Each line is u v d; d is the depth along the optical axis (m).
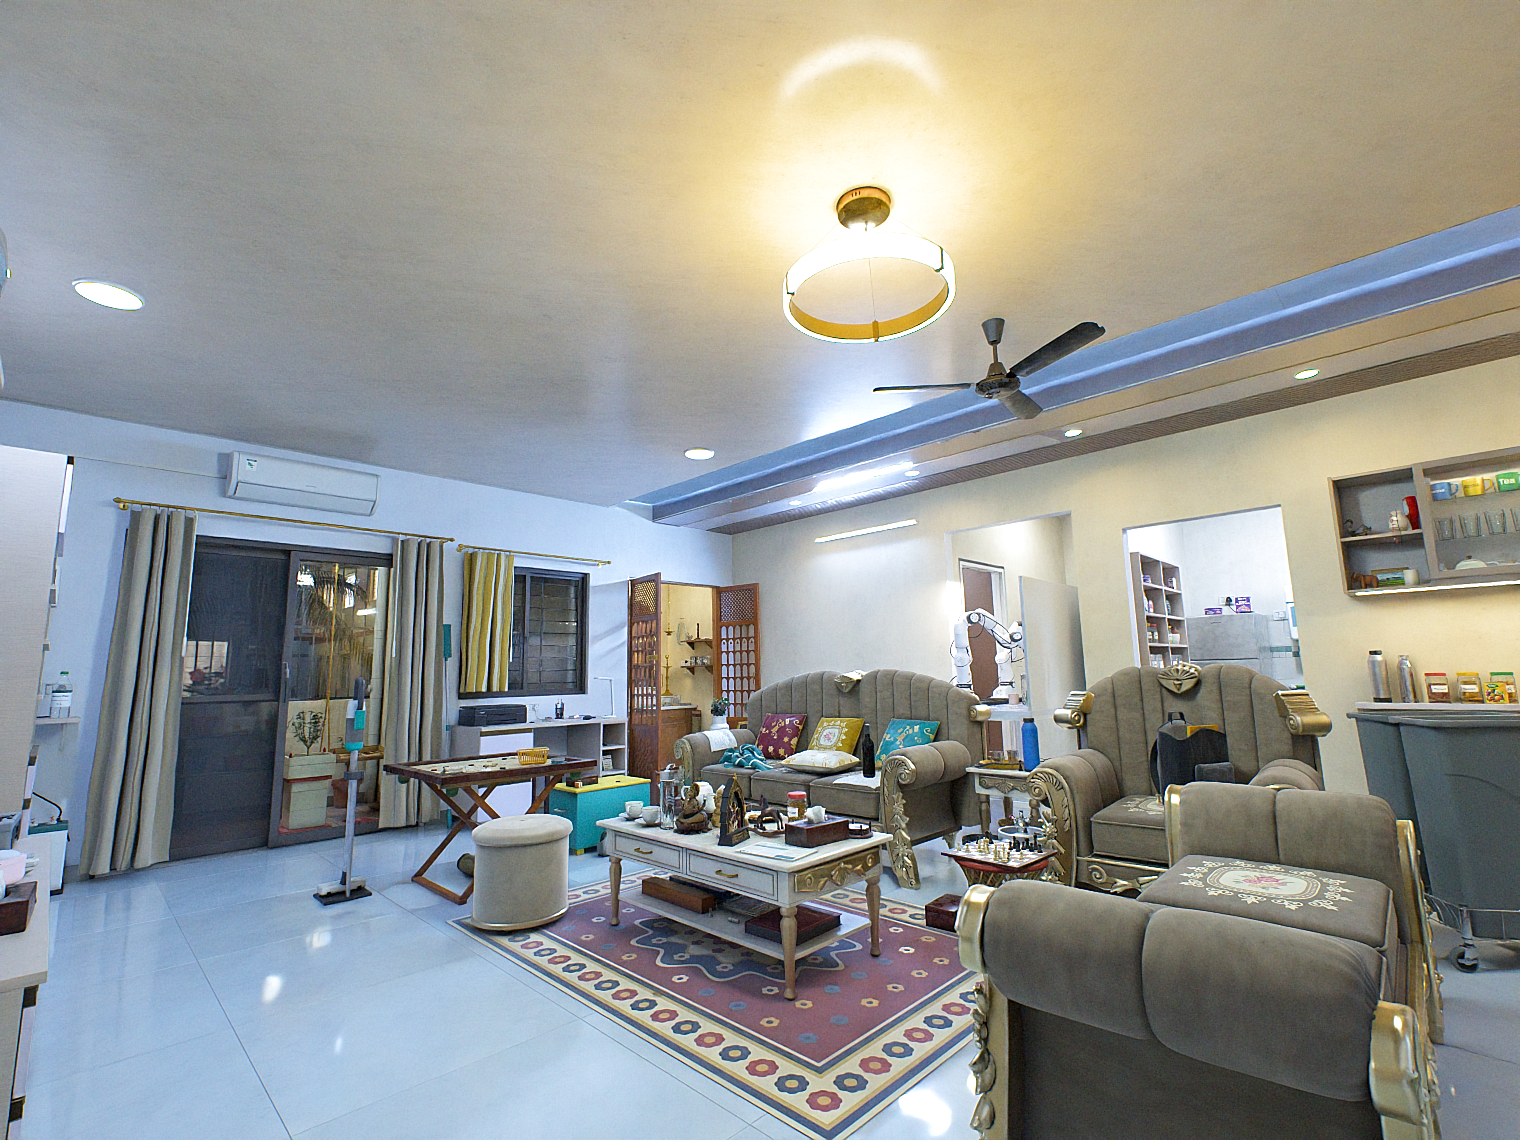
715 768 4.717
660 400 4.304
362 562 5.325
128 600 4.267
